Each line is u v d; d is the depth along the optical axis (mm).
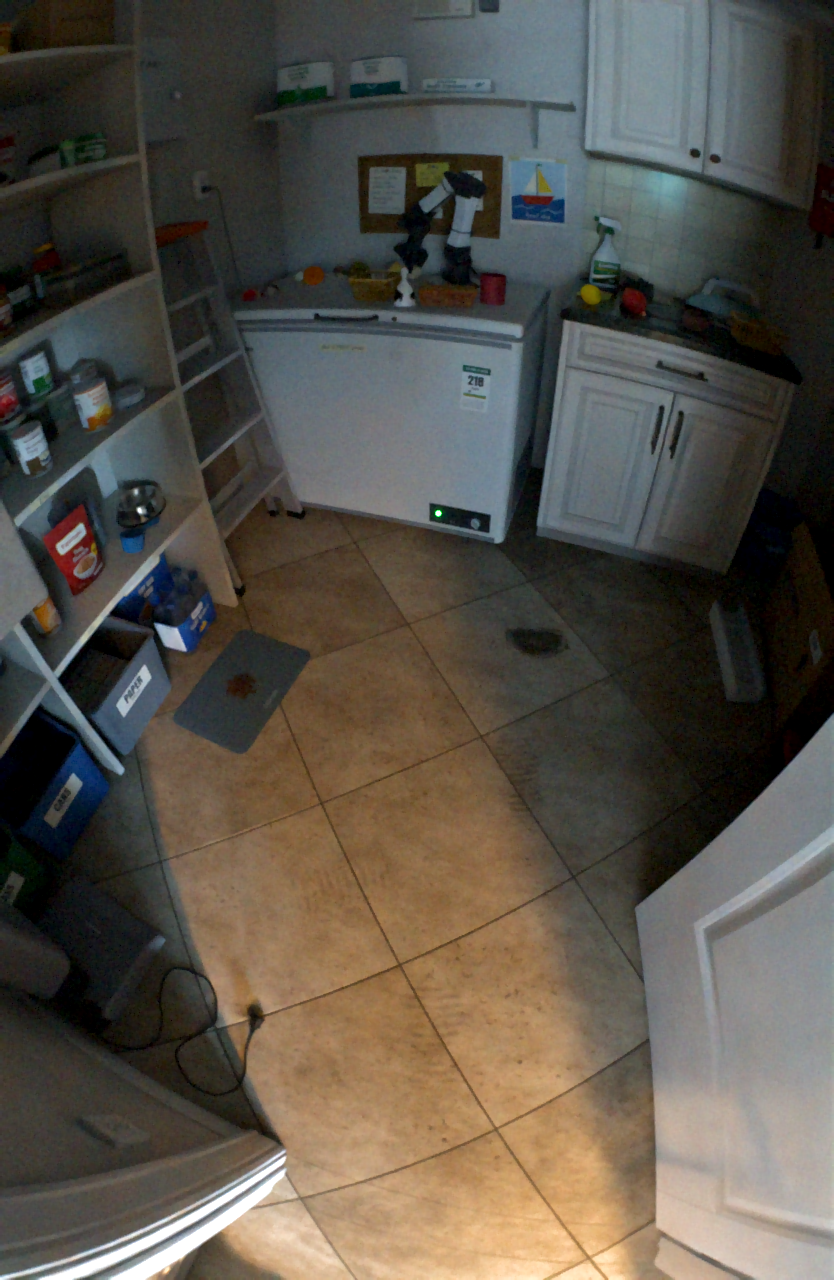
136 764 1410
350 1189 705
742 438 1445
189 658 1672
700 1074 680
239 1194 501
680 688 1599
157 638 1727
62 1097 489
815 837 552
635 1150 741
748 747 1447
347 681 1621
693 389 1399
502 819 1335
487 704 1569
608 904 1172
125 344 1157
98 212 868
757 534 1843
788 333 1548
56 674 1078
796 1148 358
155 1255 229
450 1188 713
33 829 1054
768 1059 514
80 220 887
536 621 1782
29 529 1259
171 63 782
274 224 1804
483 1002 1026
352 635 1740
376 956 1101
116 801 1327
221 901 1169
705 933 816
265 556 1997
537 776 1415
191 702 1556
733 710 1538
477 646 1712
